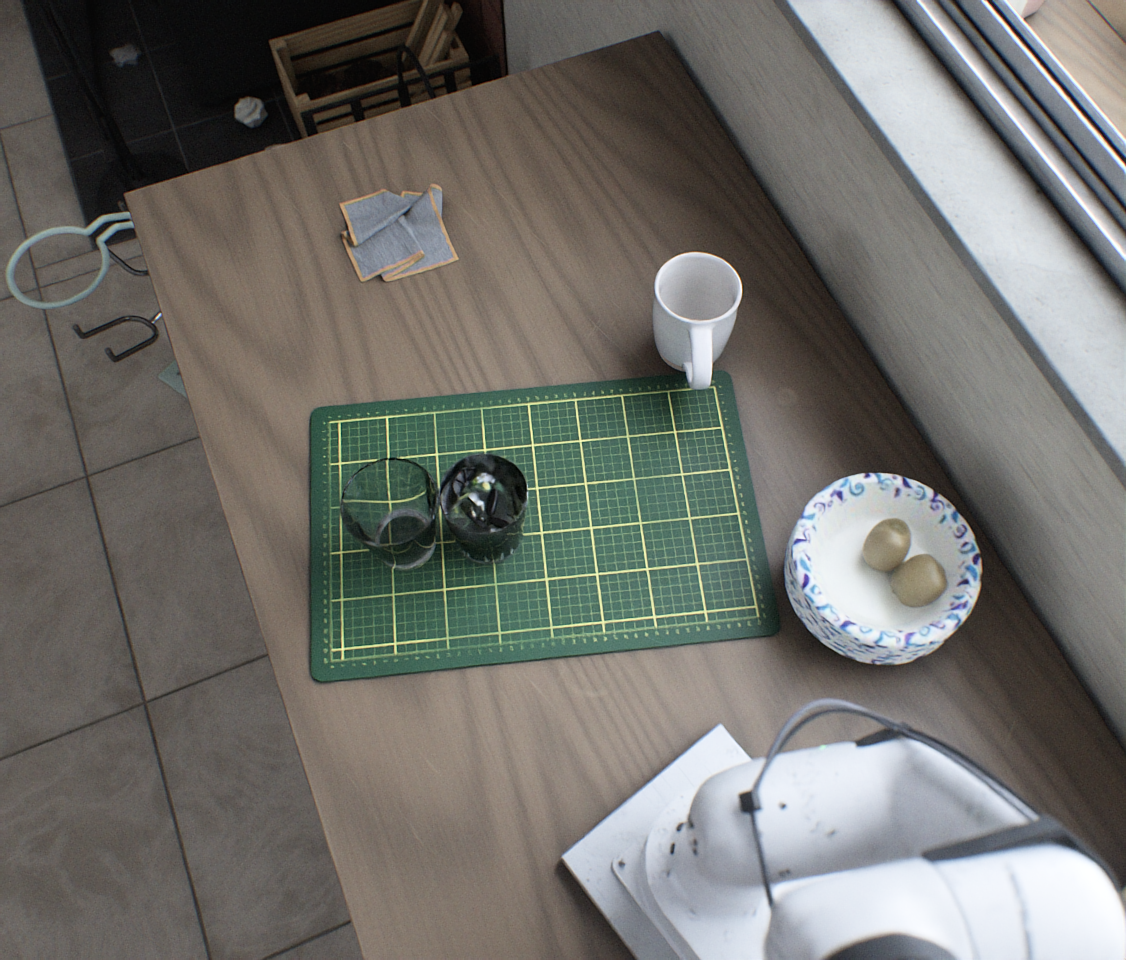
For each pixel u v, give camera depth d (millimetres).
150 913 1661
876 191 1096
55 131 2358
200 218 1289
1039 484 1011
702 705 1033
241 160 1329
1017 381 987
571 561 1094
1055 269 939
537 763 1008
